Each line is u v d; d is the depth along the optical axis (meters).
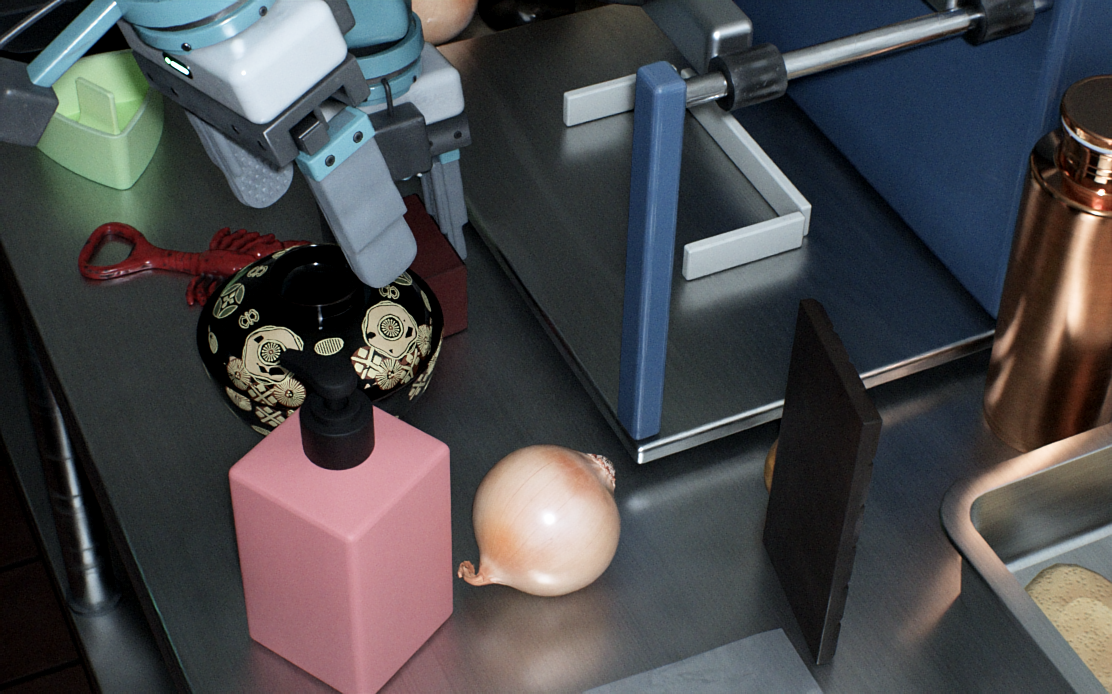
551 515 1.040
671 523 1.134
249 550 1.013
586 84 1.385
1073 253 1.069
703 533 1.129
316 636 1.022
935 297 1.235
